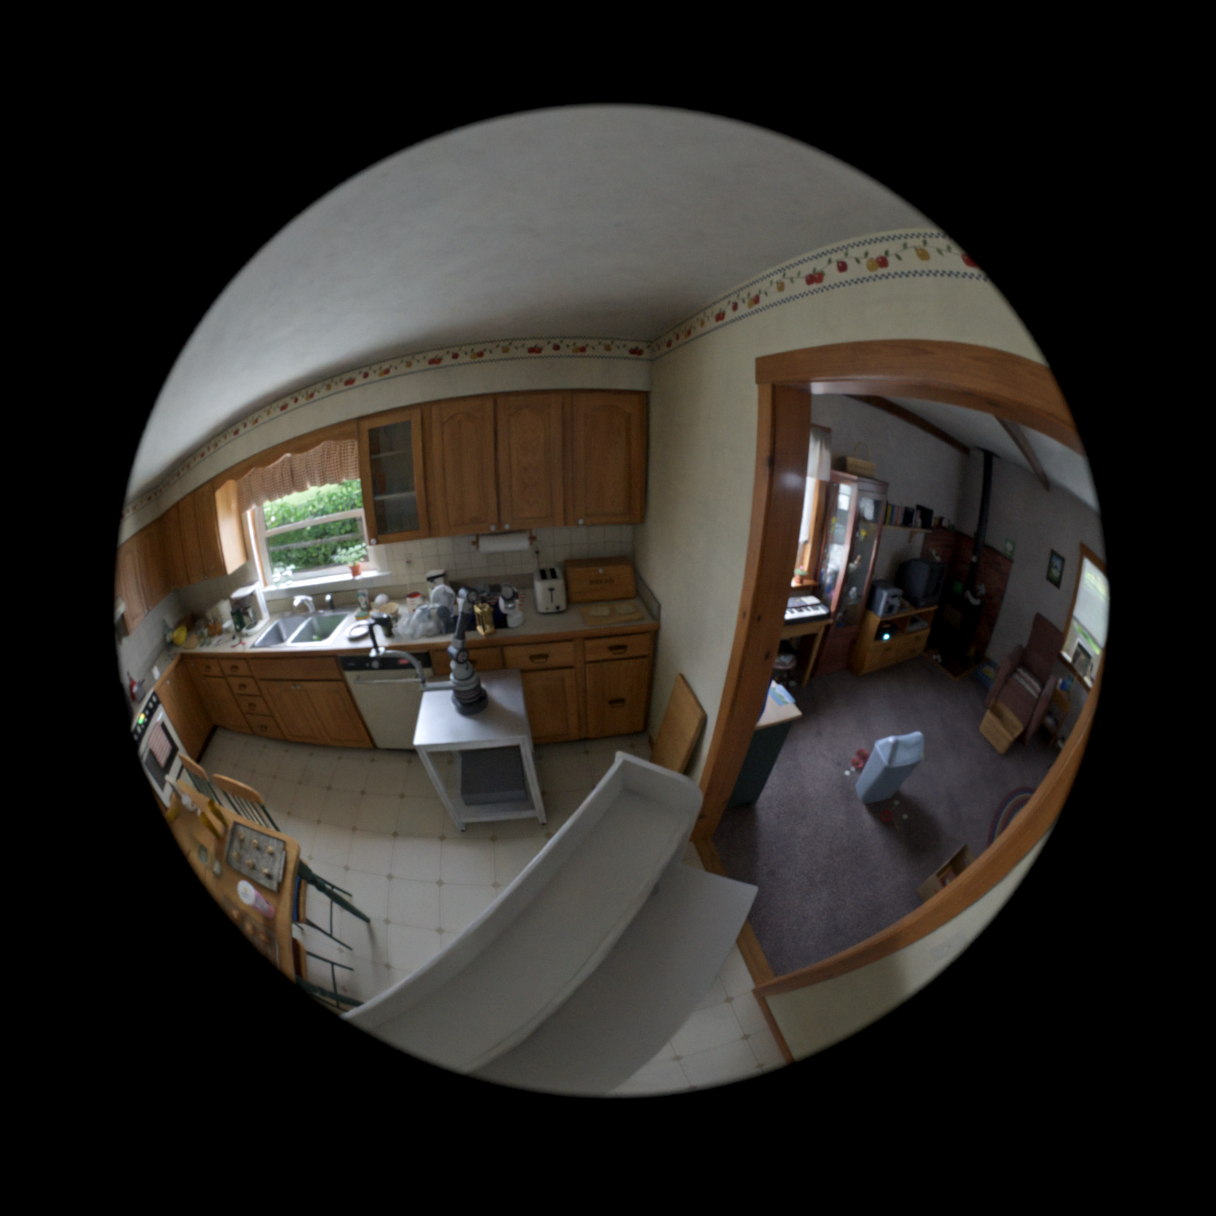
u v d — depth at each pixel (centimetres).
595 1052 29.2
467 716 153.6
